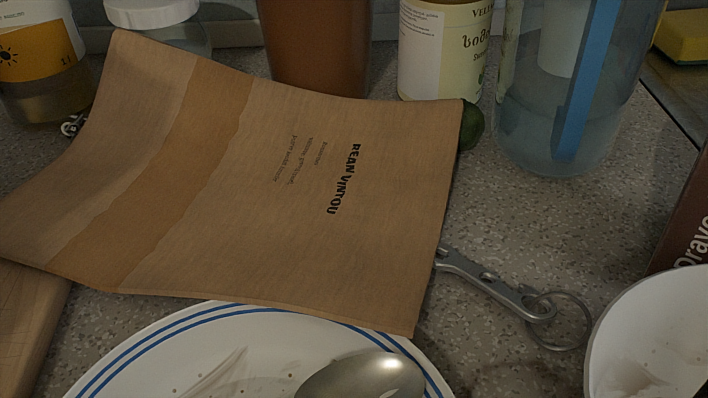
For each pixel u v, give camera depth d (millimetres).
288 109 453
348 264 336
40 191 379
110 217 372
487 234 374
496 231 376
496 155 437
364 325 290
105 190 392
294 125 446
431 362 303
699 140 447
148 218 380
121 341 318
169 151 432
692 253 303
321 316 295
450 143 412
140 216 380
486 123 470
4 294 322
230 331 303
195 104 444
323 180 412
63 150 455
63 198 377
